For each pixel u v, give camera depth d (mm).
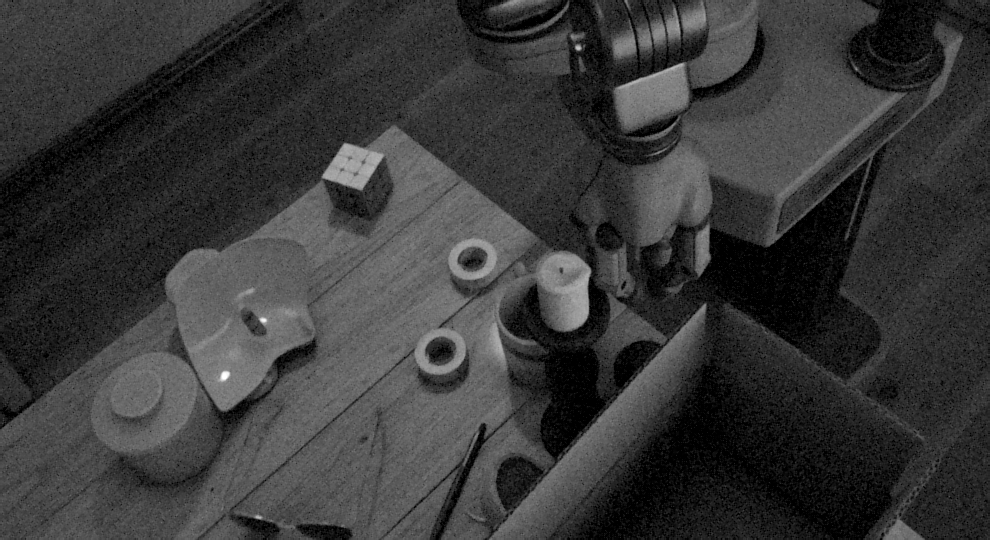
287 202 2161
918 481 665
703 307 760
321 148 2238
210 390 1017
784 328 1523
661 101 644
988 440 1668
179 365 966
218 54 2452
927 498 1627
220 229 2142
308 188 2176
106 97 2310
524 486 900
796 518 892
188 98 2385
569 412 898
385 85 2324
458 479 949
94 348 2009
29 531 986
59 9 2103
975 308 1808
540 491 703
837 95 922
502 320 977
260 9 2468
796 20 982
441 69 2330
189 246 2127
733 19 889
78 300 2083
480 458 969
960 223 1913
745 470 922
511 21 898
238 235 2126
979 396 1713
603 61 595
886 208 1954
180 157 2278
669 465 935
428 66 2341
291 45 2444
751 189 876
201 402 965
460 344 1020
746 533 890
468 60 2336
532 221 2047
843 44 957
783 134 904
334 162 1135
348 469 980
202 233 2142
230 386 1025
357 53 2398
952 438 1678
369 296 1093
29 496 1008
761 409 813
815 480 828
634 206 688
